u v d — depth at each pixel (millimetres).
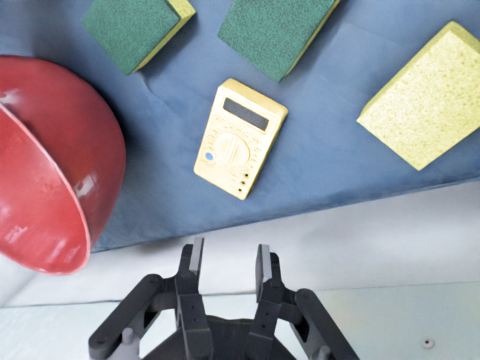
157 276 248
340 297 379
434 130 340
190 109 479
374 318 339
